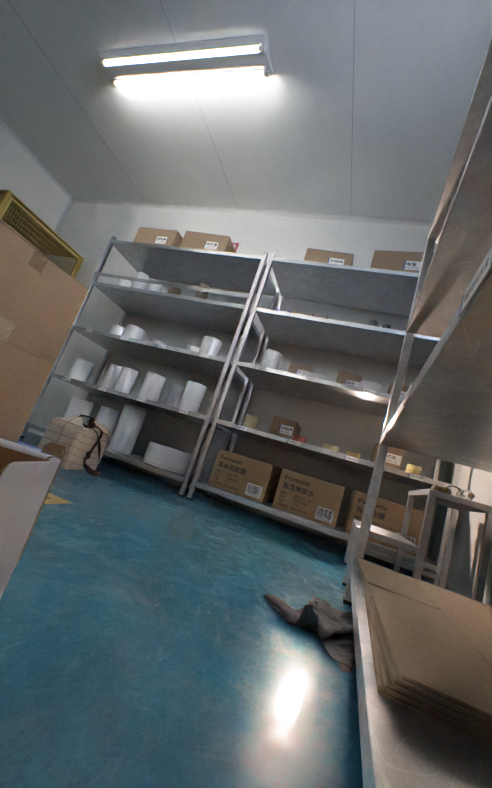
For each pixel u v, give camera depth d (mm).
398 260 2365
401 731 315
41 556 711
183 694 446
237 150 2760
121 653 487
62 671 420
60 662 433
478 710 337
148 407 2714
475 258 809
